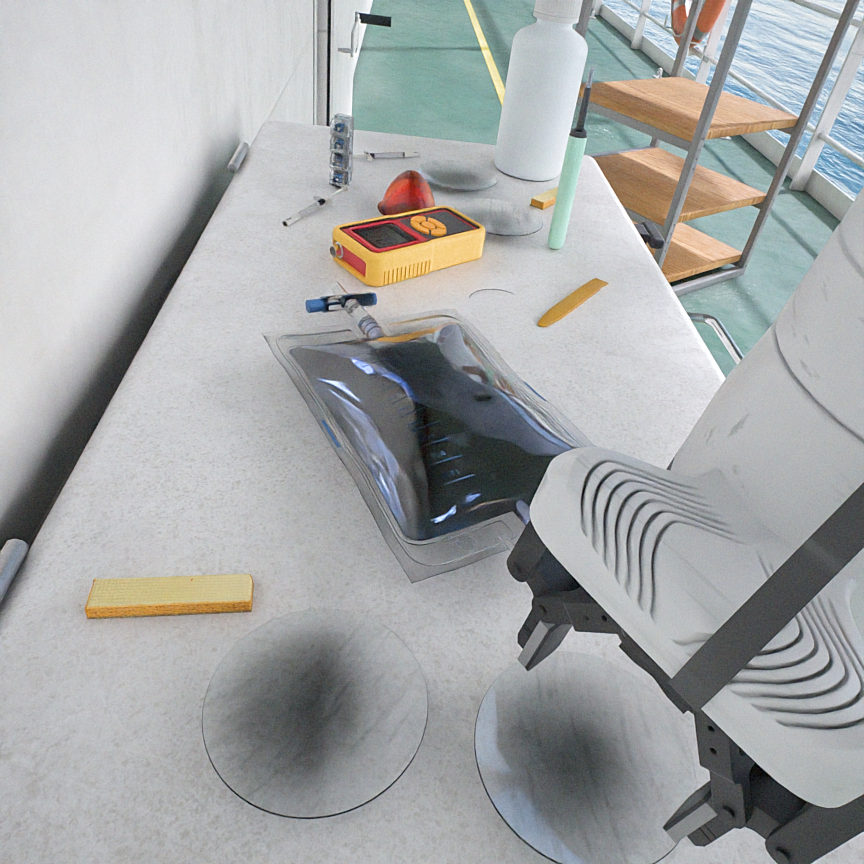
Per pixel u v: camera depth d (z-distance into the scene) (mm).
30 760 294
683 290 2065
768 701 135
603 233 809
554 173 917
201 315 574
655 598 149
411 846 286
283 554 394
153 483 423
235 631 352
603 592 158
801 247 2488
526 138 879
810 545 137
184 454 446
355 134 978
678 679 148
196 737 309
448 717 331
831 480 150
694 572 148
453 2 5816
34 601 352
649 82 2084
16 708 310
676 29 4005
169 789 291
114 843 274
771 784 244
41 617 345
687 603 145
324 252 687
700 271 2107
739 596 146
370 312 609
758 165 3212
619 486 166
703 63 3945
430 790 304
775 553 159
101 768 295
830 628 147
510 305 649
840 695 134
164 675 330
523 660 308
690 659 144
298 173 840
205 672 333
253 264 651
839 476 149
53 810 280
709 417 184
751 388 168
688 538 155
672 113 1823
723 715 143
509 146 896
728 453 171
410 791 302
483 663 355
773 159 3265
